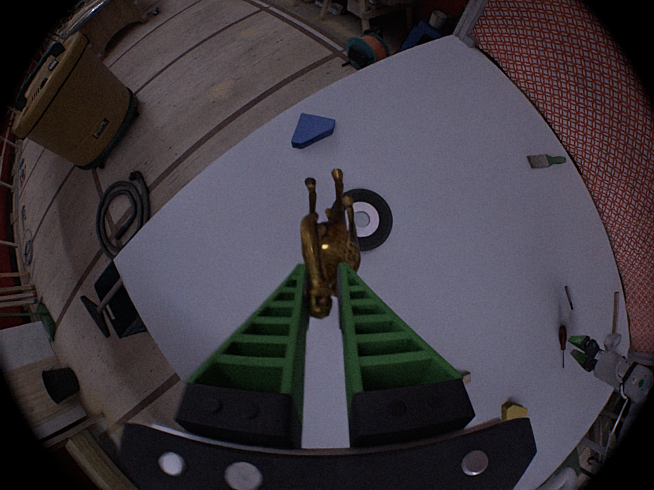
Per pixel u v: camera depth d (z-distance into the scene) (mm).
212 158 1260
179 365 462
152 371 1109
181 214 503
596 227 525
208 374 62
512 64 532
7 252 987
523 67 503
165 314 476
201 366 62
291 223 504
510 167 534
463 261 502
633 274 435
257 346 74
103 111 934
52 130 653
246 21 1414
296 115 534
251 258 495
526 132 552
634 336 452
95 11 776
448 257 503
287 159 521
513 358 476
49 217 1197
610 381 228
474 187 523
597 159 452
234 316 480
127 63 1379
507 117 554
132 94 1180
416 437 50
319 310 90
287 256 497
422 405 51
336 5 1413
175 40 1398
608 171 420
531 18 338
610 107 295
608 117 322
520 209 521
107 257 1179
